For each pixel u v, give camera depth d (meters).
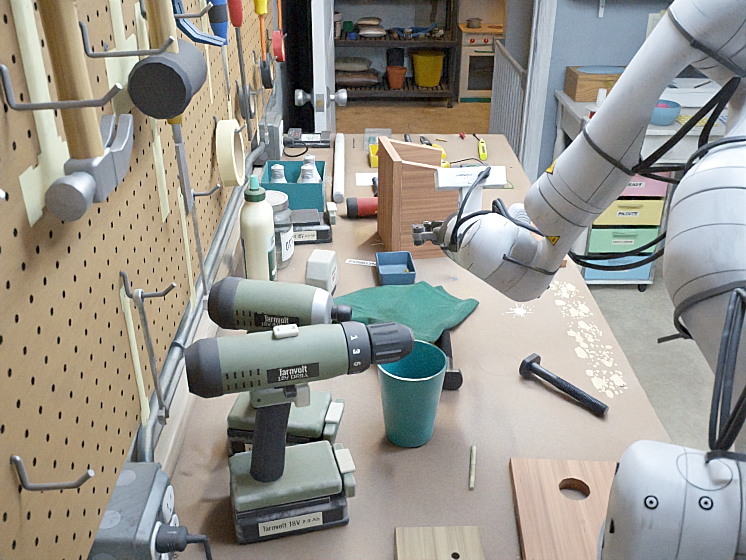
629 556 0.431
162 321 0.854
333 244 1.475
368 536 0.828
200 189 1.059
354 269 1.383
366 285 1.330
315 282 1.258
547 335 1.191
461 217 0.950
